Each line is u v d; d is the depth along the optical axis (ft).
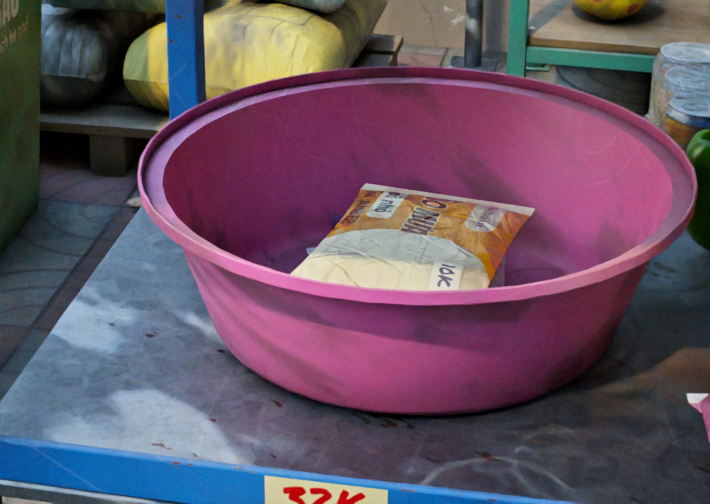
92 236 8.088
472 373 3.066
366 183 3.712
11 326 7.261
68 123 8.659
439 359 3.027
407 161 3.877
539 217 3.784
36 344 7.119
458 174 3.866
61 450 2.899
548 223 3.768
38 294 7.536
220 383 3.277
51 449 2.903
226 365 3.341
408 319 2.953
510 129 3.810
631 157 3.562
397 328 2.973
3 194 7.811
